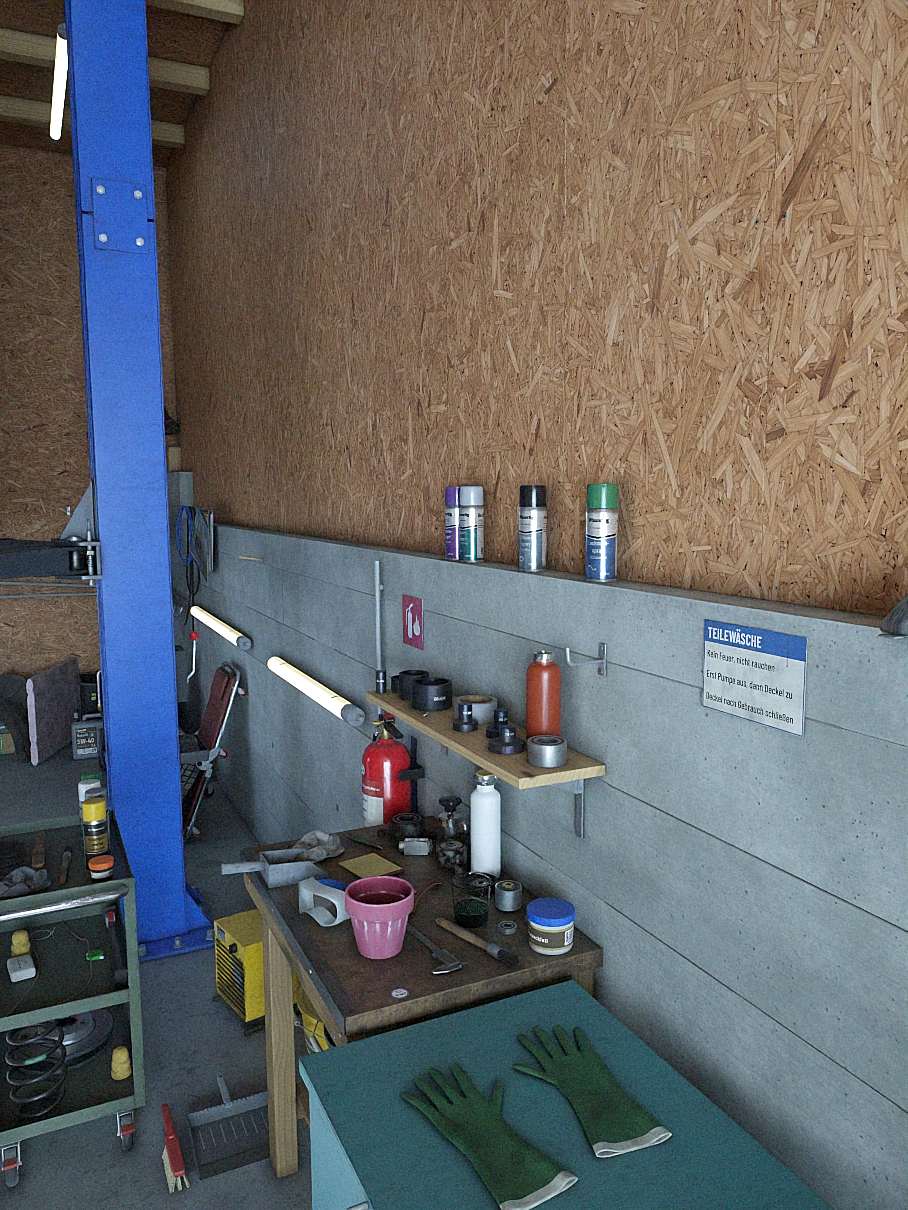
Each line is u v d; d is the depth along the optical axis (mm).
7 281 6426
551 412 2092
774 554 1494
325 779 3582
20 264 6450
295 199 3828
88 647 6923
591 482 1962
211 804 5337
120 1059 2622
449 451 2601
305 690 3519
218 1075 2847
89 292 3321
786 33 1409
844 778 1270
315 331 3683
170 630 3576
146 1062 2914
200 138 5562
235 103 4691
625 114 1782
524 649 2074
